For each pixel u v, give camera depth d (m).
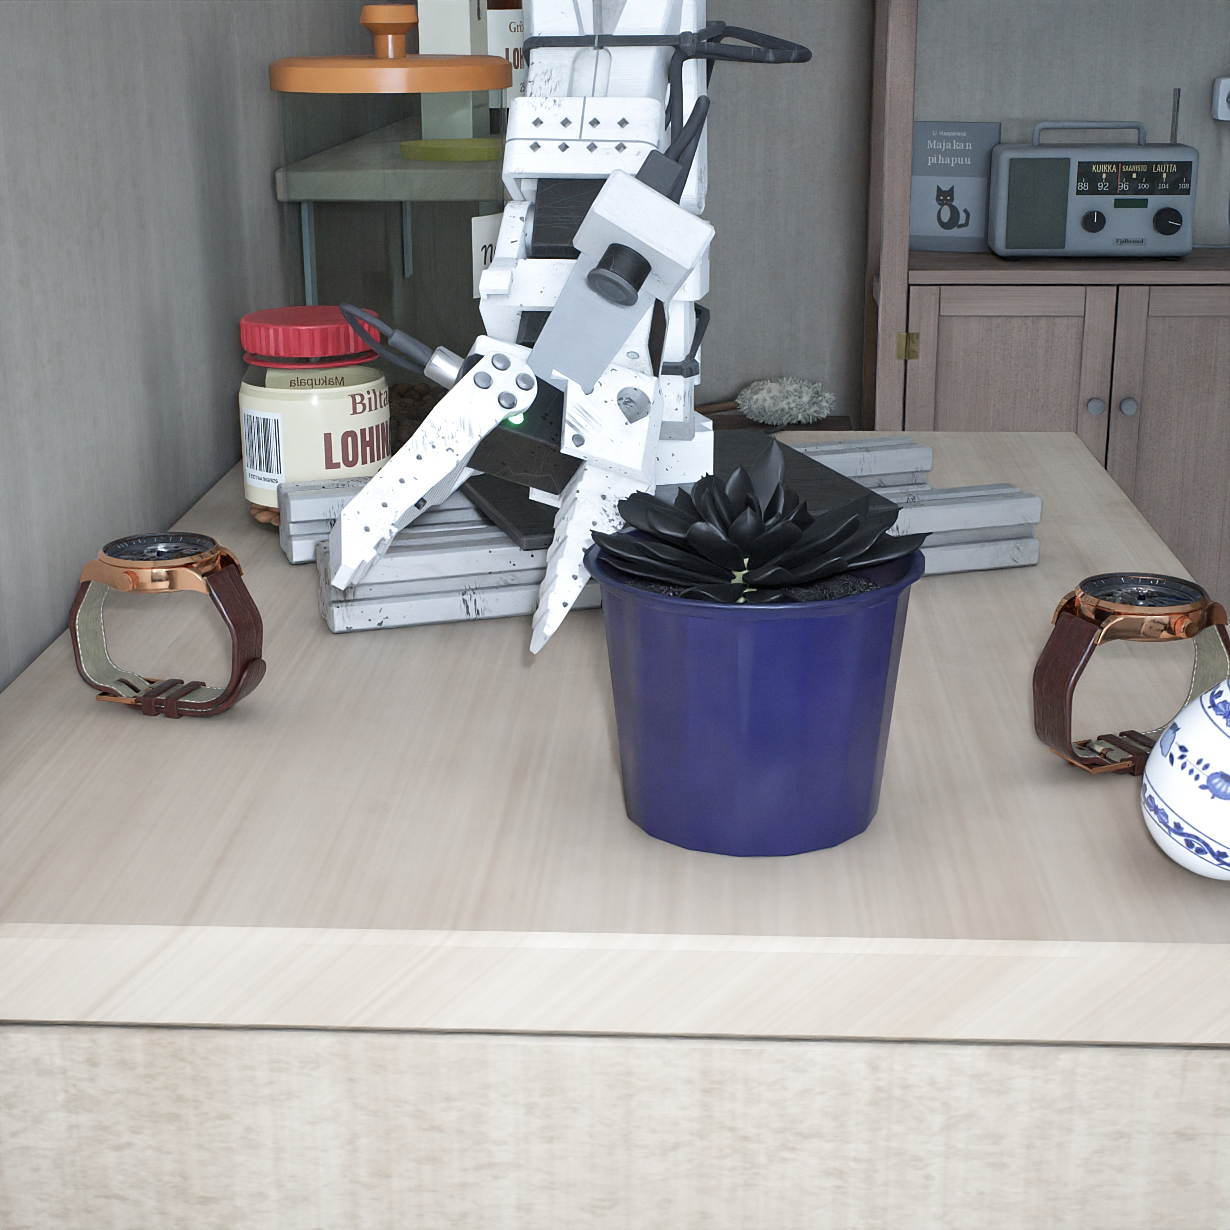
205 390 1.010
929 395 3.032
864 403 3.330
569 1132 0.541
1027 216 3.039
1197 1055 0.525
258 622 0.681
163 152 0.930
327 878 0.560
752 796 0.563
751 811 0.565
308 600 0.817
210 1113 0.545
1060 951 0.519
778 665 0.548
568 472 0.652
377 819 0.600
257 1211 0.553
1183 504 3.067
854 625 0.551
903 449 0.941
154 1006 0.536
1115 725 0.672
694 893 0.549
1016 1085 0.530
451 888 0.553
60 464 0.788
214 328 1.027
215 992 0.534
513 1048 0.534
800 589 0.599
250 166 1.103
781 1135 0.538
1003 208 3.043
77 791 0.622
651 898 0.546
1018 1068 0.528
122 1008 0.537
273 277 1.162
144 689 0.695
